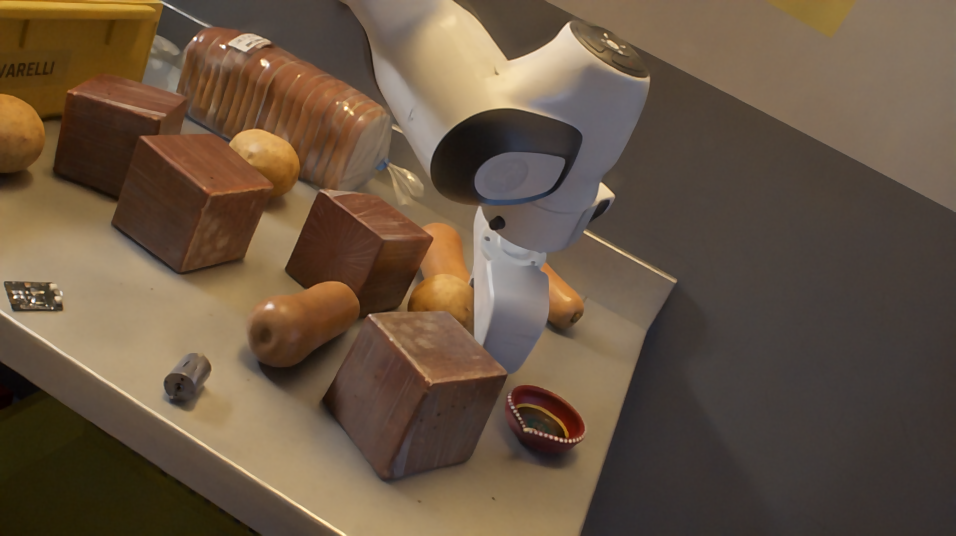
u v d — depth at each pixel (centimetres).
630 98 57.6
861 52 94.2
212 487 55.1
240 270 76.8
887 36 92.9
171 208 70.1
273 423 59.7
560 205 63.6
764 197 101.8
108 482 119.6
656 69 101.6
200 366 58.0
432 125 55.0
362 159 103.5
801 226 101.4
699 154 102.8
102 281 65.7
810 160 99.0
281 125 100.1
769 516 112.7
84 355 57.1
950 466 103.6
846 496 108.7
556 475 69.8
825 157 98.4
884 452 105.6
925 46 92.0
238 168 74.5
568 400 82.4
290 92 98.5
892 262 99.3
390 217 80.1
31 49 78.6
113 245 71.0
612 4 101.1
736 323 107.0
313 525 53.4
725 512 114.5
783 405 108.0
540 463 70.3
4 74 76.9
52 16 76.7
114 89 78.1
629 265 107.0
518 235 65.9
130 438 56.2
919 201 96.5
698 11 98.4
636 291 107.7
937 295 98.7
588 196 64.5
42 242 66.7
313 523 53.3
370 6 56.0
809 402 106.9
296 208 94.4
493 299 65.6
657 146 104.1
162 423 55.1
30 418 110.2
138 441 56.1
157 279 69.4
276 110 99.6
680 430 113.3
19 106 70.6
